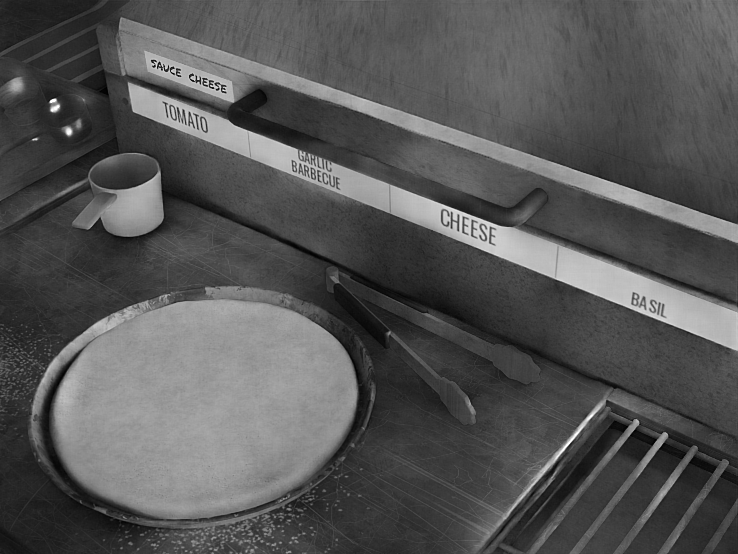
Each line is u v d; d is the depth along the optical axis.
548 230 0.950
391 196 1.047
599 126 0.942
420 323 1.052
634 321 0.940
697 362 0.920
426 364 0.985
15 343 1.063
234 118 1.052
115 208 1.173
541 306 0.999
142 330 1.052
